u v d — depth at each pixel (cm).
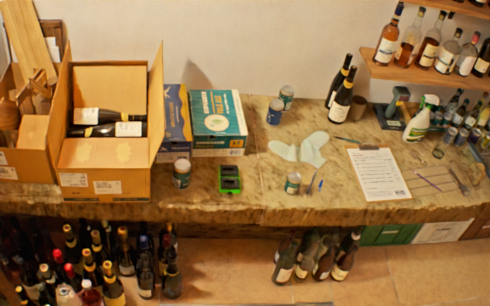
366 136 206.8
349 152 196.9
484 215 195.3
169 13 181.1
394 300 198.5
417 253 218.9
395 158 199.2
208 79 207.7
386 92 221.1
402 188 186.0
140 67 173.5
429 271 211.8
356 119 212.5
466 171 200.1
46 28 175.4
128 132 165.8
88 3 173.2
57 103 151.3
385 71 187.8
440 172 196.6
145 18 181.7
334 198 178.4
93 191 156.8
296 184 171.5
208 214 172.6
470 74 199.7
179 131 175.2
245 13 184.1
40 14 173.5
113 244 185.7
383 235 212.5
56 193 162.2
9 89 182.4
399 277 207.8
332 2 182.9
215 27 187.9
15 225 163.5
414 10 186.8
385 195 182.2
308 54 201.4
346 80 194.6
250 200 172.5
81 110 168.8
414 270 211.4
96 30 183.0
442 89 221.7
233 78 208.7
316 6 183.9
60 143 154.1
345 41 197.5
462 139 206.8
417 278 208.2
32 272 161.6
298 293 196.4
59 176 148.8
